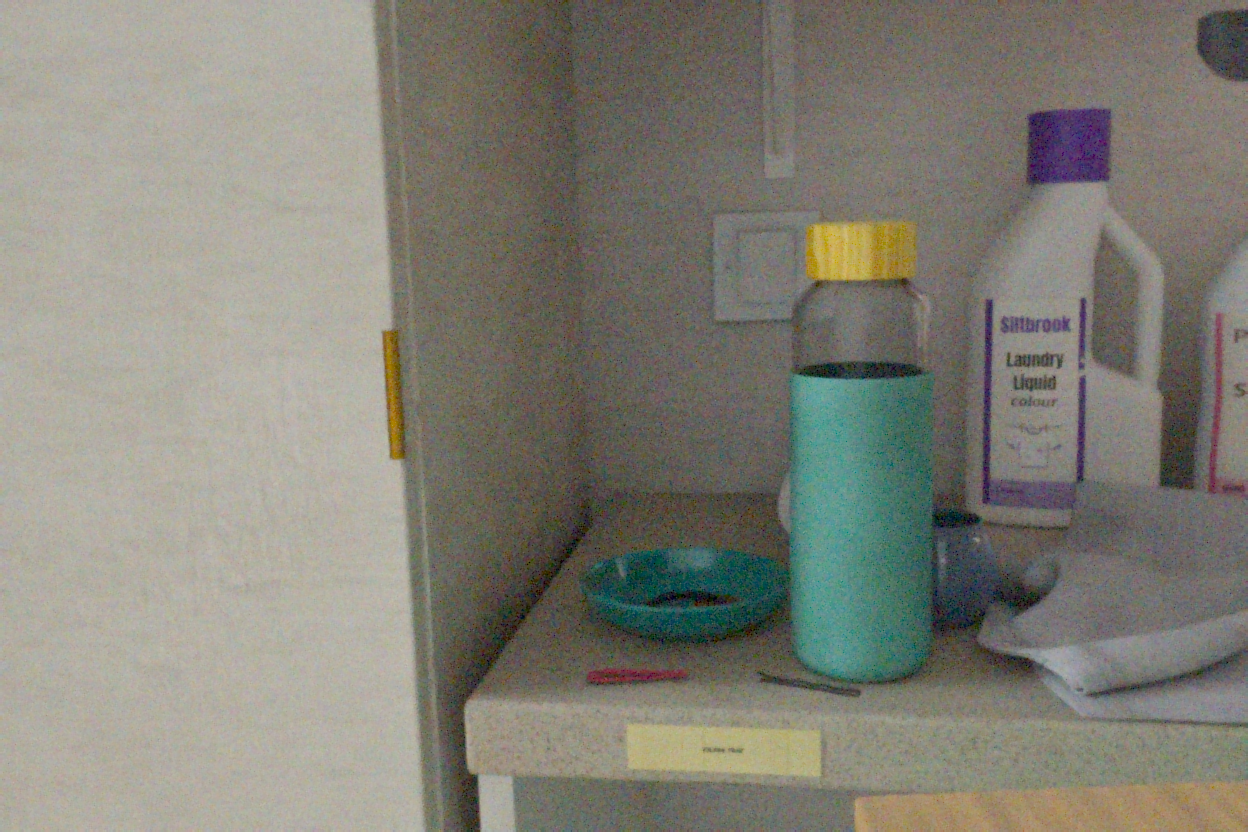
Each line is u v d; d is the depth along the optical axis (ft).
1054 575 2.233
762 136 3.207
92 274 1.965
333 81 1.855
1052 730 1.845
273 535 1.990
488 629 2.394
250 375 1.952
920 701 1.931
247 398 1.959
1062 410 2.834
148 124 1.911
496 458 2.460
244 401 1.961
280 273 1.917
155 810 2.105
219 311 1.943
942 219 3.171
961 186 3.151
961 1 3.081
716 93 3.208
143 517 2.021
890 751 1.889
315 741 2.038
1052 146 2.801
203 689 2.054
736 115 3.209
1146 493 2.517
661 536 2.941
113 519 2.029
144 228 1.939
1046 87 3.083
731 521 3.058
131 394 1.989
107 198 1.941
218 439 1.978
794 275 3.206
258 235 1.912
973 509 2.977
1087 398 2.820
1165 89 3.042
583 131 3.277
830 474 1.945
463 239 2.244
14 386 2.018
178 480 2.000
